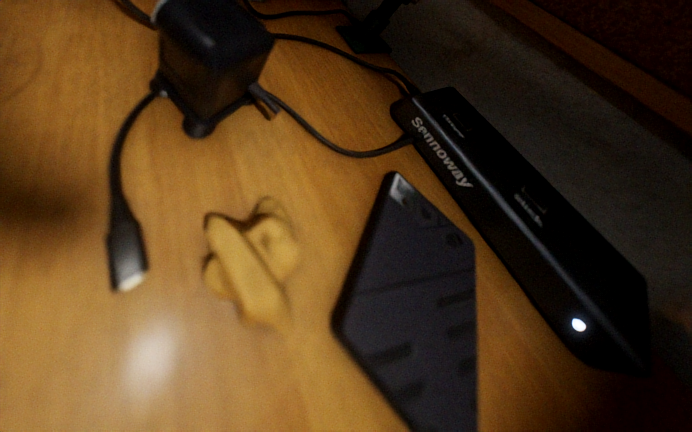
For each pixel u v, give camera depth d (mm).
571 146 189
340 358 91
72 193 94
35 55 126
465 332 106
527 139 210
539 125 203
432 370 92
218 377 77
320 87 199
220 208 110
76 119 112
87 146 107
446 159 168
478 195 153
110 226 87
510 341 119
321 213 127
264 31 115
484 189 150
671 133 152
